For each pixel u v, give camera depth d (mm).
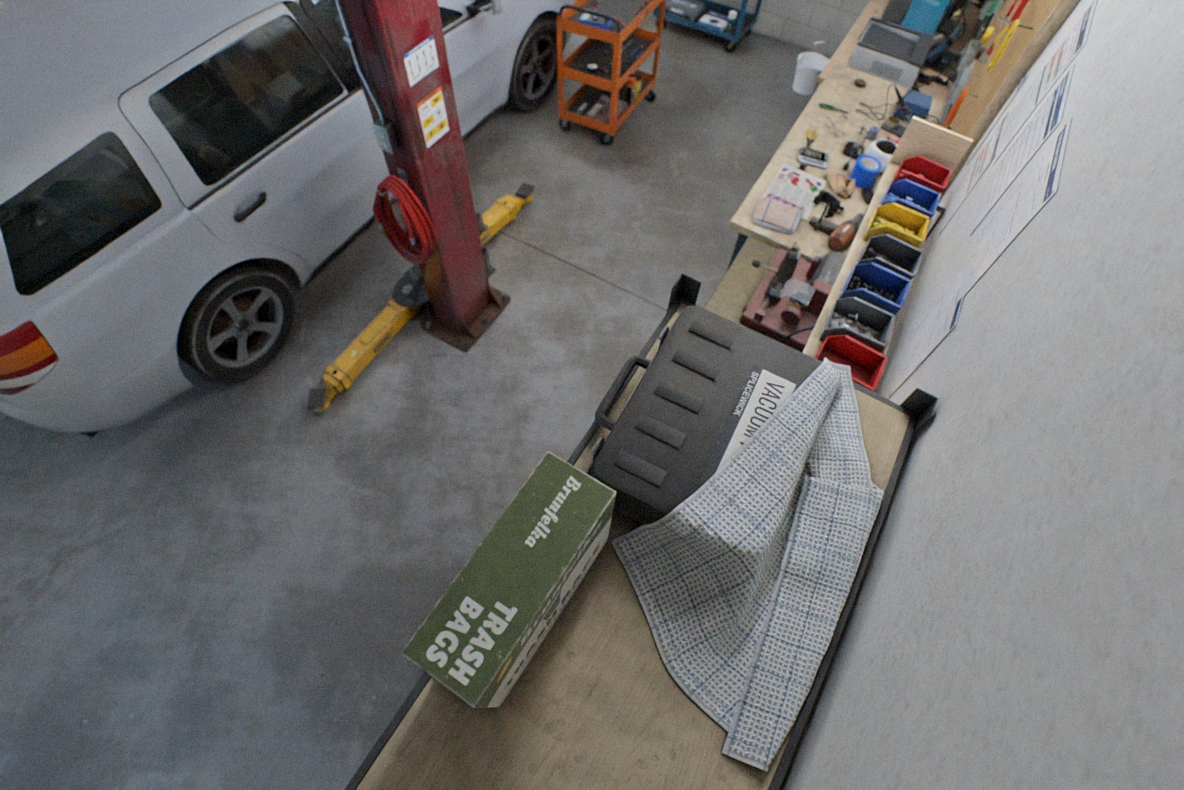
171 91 3231
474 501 2661
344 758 2110
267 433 2799
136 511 2572
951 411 807
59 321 1973
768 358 853
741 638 738
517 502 622
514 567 588
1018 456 553
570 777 655
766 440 783
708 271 3382
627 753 670
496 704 652
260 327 2856
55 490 2610
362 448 2776
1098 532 390
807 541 795
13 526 2518
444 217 2442
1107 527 384
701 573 751
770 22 4661
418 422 2854
